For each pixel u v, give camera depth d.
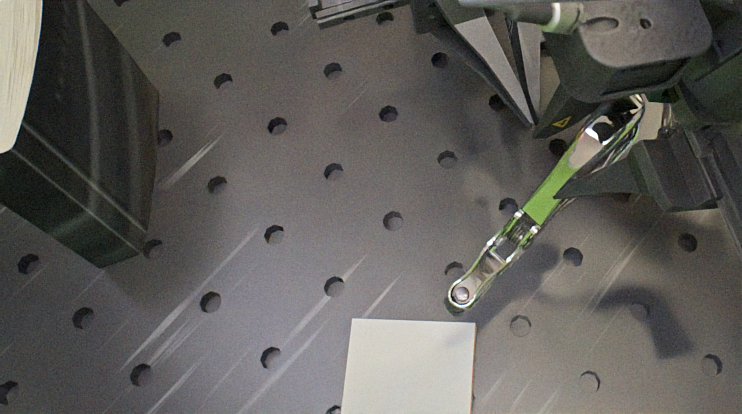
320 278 0.535
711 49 0.313
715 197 0.339
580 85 0.278
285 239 0.545
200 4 0.622
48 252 0.536
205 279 0.532
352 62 0.605
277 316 0.523
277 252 0.541
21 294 0.524
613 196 0.579
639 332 0.527
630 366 0.517
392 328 0.513
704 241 0.554
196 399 0.500
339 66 0.607
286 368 0.510
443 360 0.506
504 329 0.524
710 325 0.530
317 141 0.576
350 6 0.431
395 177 0.567
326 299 0.529
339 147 0.575
